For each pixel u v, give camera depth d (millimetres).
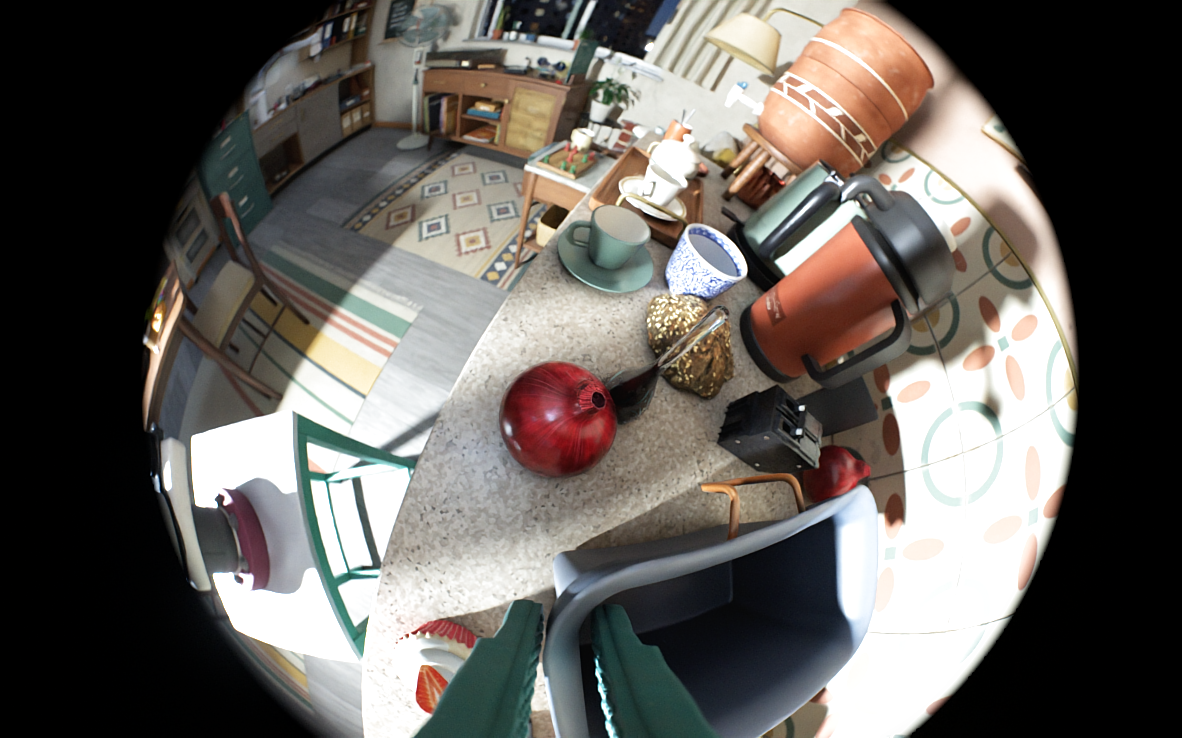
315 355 803
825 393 283
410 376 961
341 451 384
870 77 125
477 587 152
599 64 1074
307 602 139
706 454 256
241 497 130
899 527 177
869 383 302
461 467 182
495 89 1033
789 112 294
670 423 255
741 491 254
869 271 175
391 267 1080
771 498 263
